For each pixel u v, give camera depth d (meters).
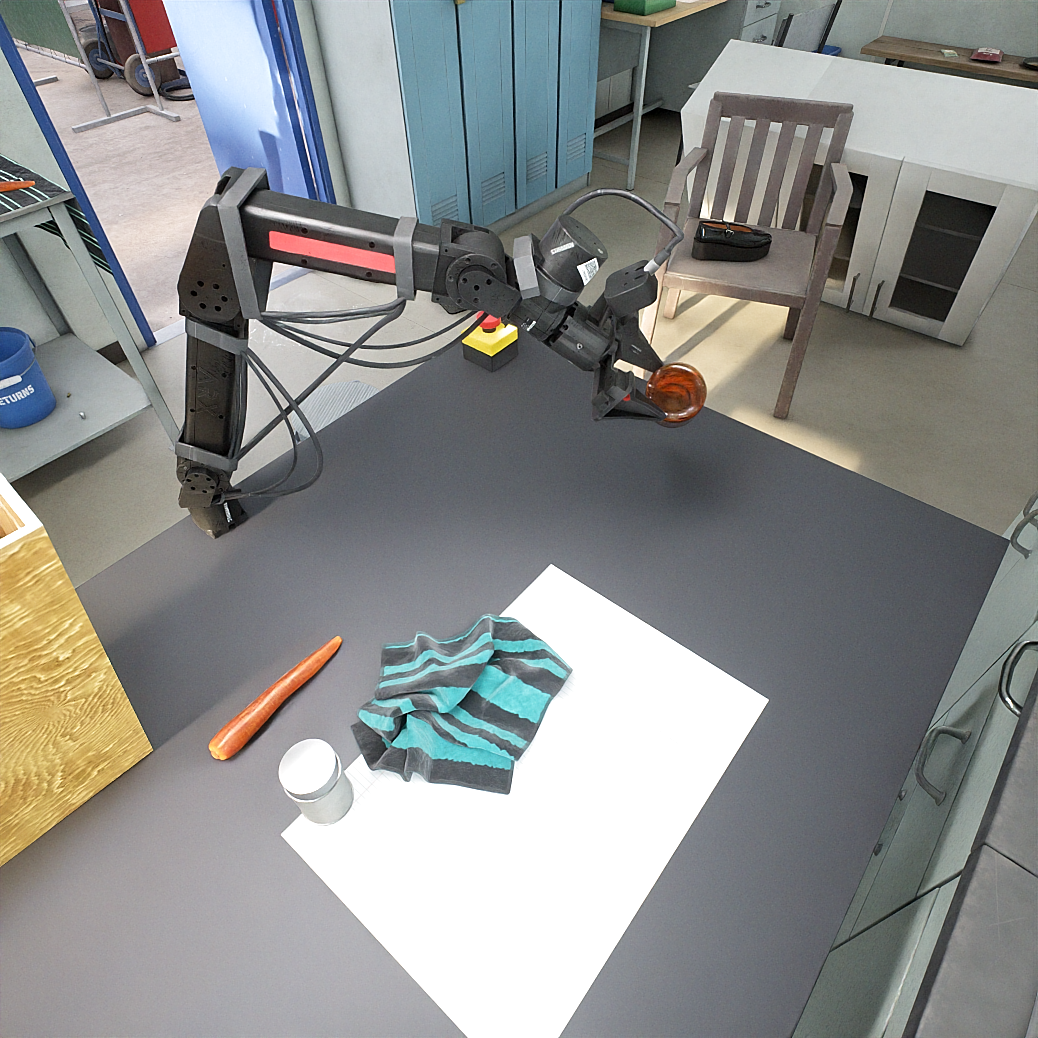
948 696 1.232
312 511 0.926
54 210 1.639
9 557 0.464
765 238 2.105
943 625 0.789
